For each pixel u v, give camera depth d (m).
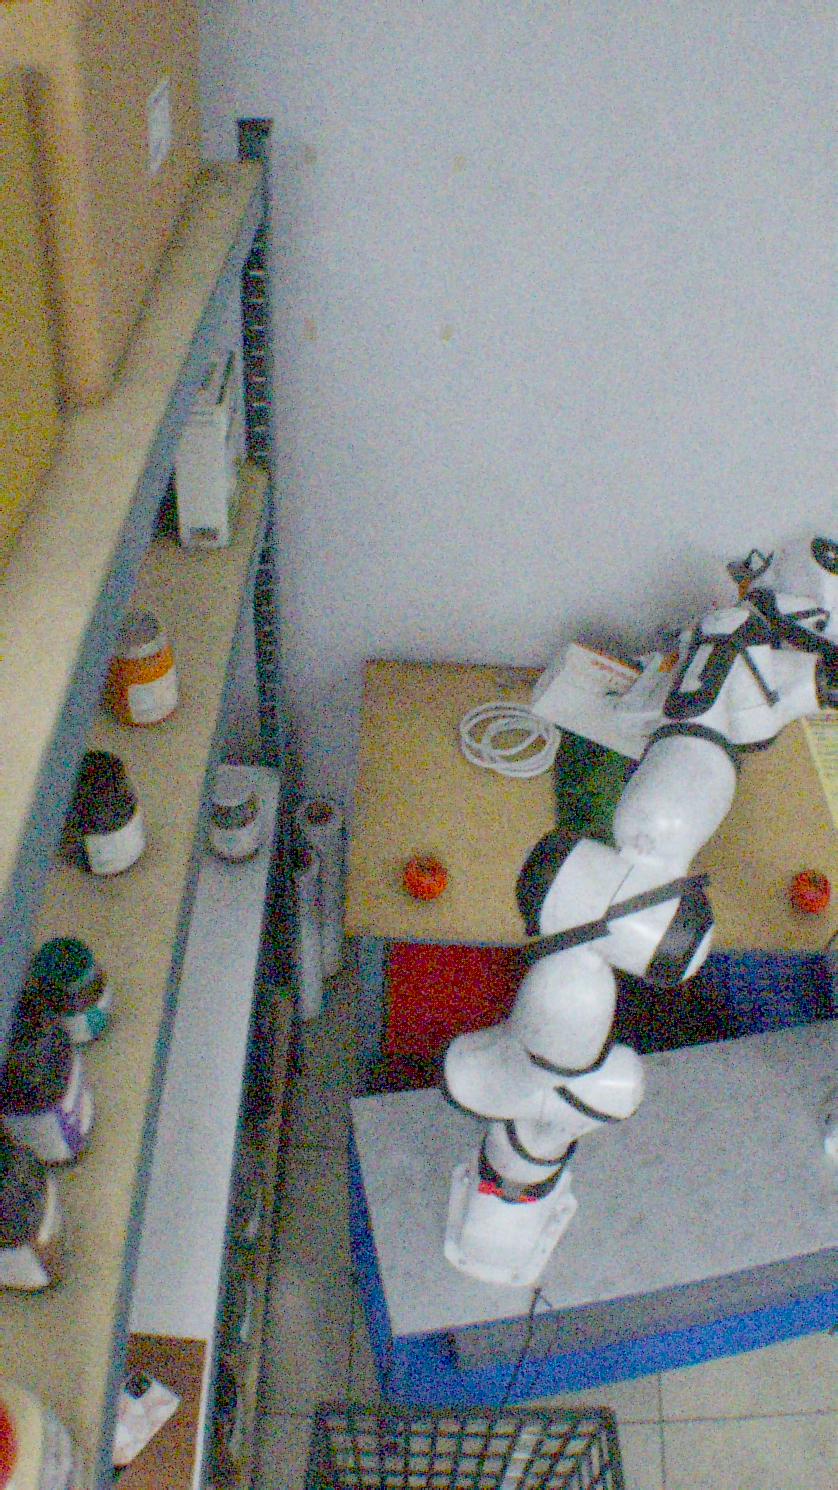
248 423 1.637
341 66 1.602
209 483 1.462
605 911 1.296
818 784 2.203
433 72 1.607
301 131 1.675
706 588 2.247
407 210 1.764
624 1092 1.511
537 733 2.231
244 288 1.497
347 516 2.163
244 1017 1.745
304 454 2.075
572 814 2.126
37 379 0.819
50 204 0.818
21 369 0.780
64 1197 0.935
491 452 2.064
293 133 1.677
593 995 1.308
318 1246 2.432
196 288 1.098
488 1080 1.491
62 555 0.806
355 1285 2.375
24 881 0.649
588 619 2.308
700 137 1.658
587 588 2.258
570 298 1.859
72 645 0.743
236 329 1.911
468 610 2.302
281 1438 2.135
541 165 1.705
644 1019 2.664
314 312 1.889
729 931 1.966
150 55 0.972
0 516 0.770
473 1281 1.692
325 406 2.009
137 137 0.957
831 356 1.903
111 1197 0.939
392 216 1.771
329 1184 2.534
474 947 2.773
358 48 1.582
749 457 2.048
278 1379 2.222
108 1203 0.935
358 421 2.028
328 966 2.864
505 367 1.950
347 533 2.188
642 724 1.707
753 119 1.631
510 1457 1.532
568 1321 2.025
